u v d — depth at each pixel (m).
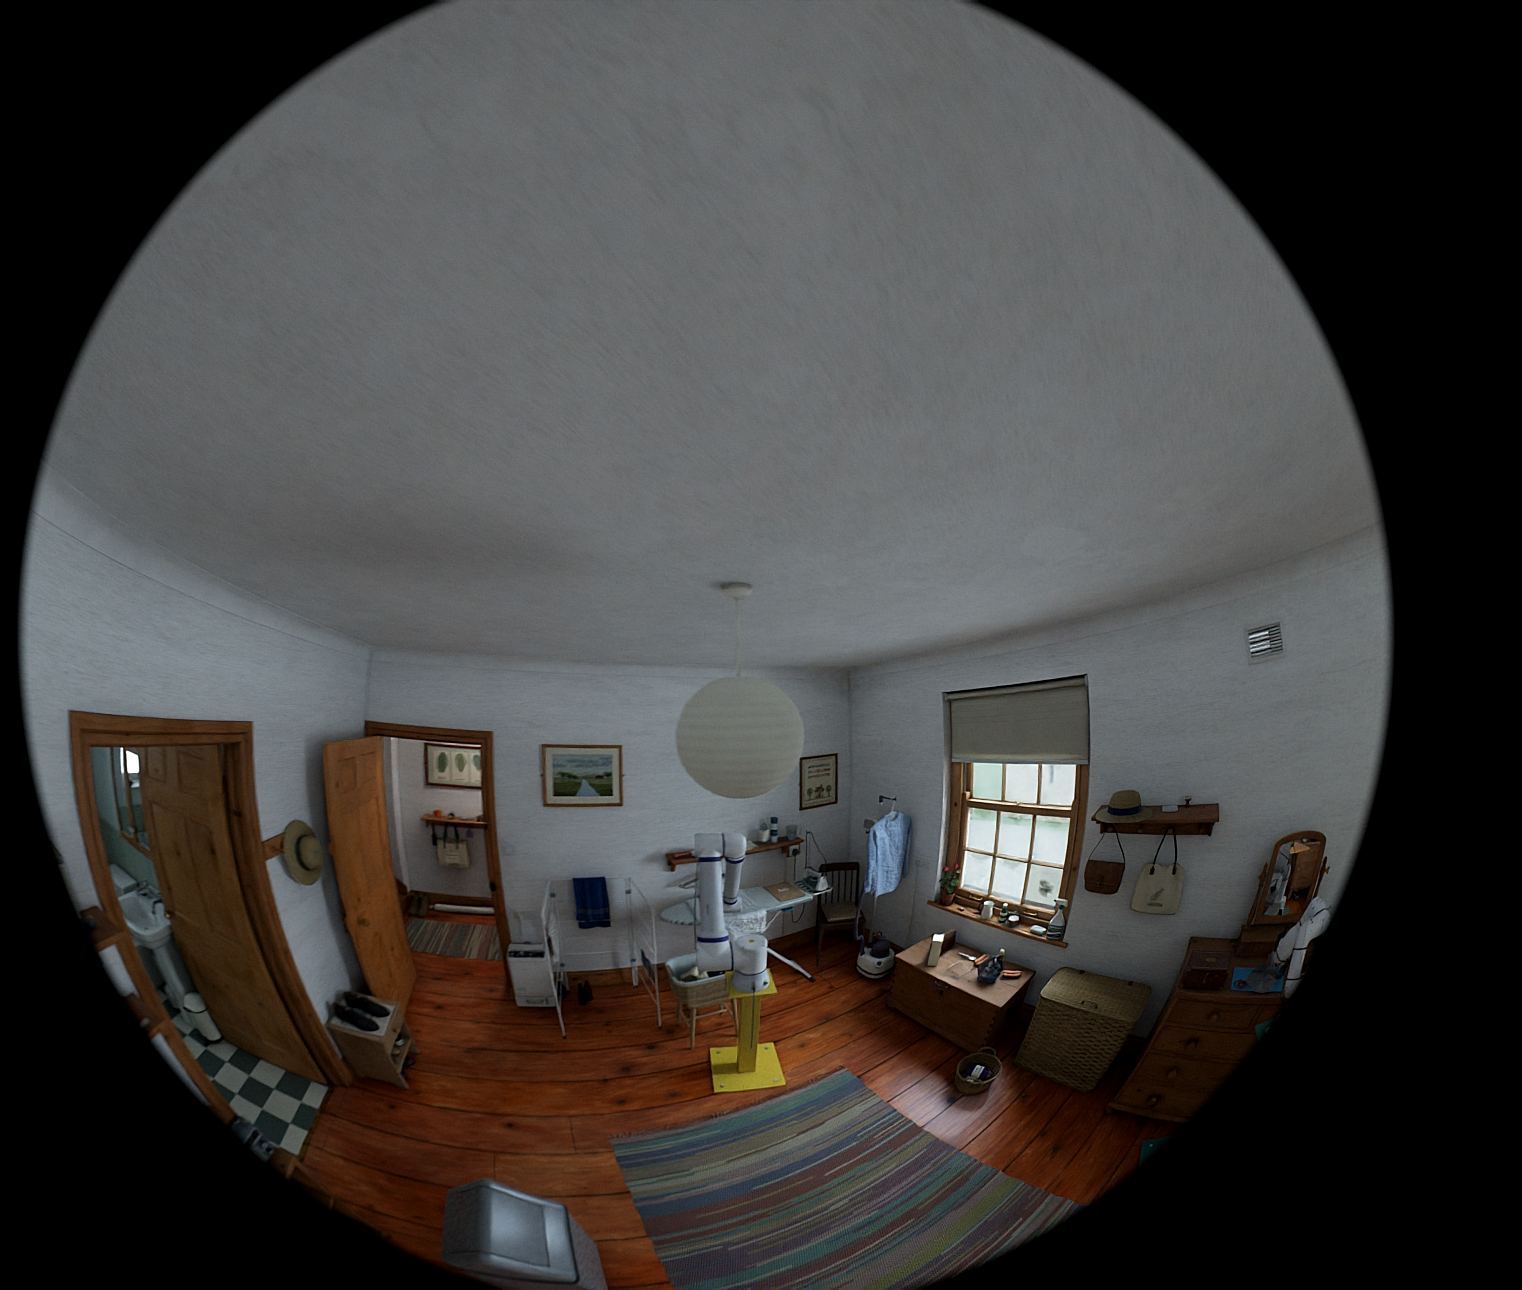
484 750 2.311
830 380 0.354
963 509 0.601
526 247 0.184
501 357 0.299
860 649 2.292
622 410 0.407
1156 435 0.260
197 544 0.409
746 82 0.063
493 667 2.443
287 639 1.174
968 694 2.253
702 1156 0.665
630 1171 0.535
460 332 0.253
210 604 0.626
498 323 0.256
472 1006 1.583
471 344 0.272
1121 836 1.047
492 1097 0.835
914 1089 0.901
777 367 0.342
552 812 2.400
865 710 3.202
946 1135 0.490
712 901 1.635
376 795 1.859
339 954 1.030
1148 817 0.845
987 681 2.093
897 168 0.112
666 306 0.267
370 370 0.256
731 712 0.875
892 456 0.480
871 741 3.089
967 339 0.259
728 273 0.232
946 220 0.143
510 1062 1.163
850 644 2.098
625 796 2.600
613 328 0.287
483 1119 0.652
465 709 2.324
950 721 2.440
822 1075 1.201
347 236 0.101
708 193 0.157
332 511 0.502
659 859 2.584
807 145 0.109
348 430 0.330
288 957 0.619
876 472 0.524
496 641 1.902
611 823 2.525
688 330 0.296
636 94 0.070
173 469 0.179
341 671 1.725
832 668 3.330
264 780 0.899
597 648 2.139
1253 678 0.480
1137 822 0.884
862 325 0.274
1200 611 0.795
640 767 2.678
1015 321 0.216
